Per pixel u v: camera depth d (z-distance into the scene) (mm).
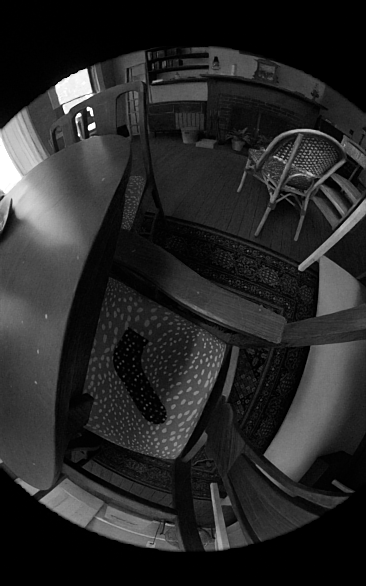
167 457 276
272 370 756
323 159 363
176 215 1076
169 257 244
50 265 108
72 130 260
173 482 194
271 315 190
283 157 489
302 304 860
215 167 1310
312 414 472
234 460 142
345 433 375
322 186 952
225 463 152
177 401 316
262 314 192
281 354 779
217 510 240
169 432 291
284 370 750
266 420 665
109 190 135
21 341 87
